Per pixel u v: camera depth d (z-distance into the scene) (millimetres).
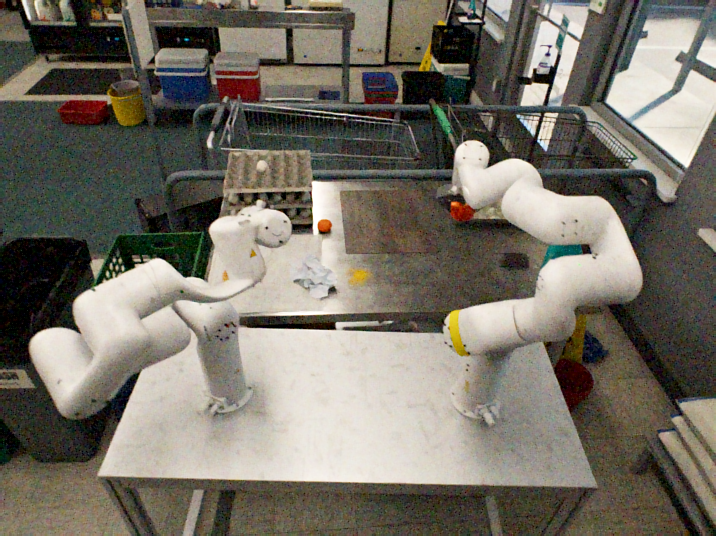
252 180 1702
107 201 3465
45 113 4562
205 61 4326
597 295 789
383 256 1668
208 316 1026
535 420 1218
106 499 1879
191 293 878
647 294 2495
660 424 2233
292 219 1781
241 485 1093
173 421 1177
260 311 1443
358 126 4604
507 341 933
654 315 2446
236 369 1151
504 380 1309
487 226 1832
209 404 1182
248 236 932
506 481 1094
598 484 2002
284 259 1634
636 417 2257
